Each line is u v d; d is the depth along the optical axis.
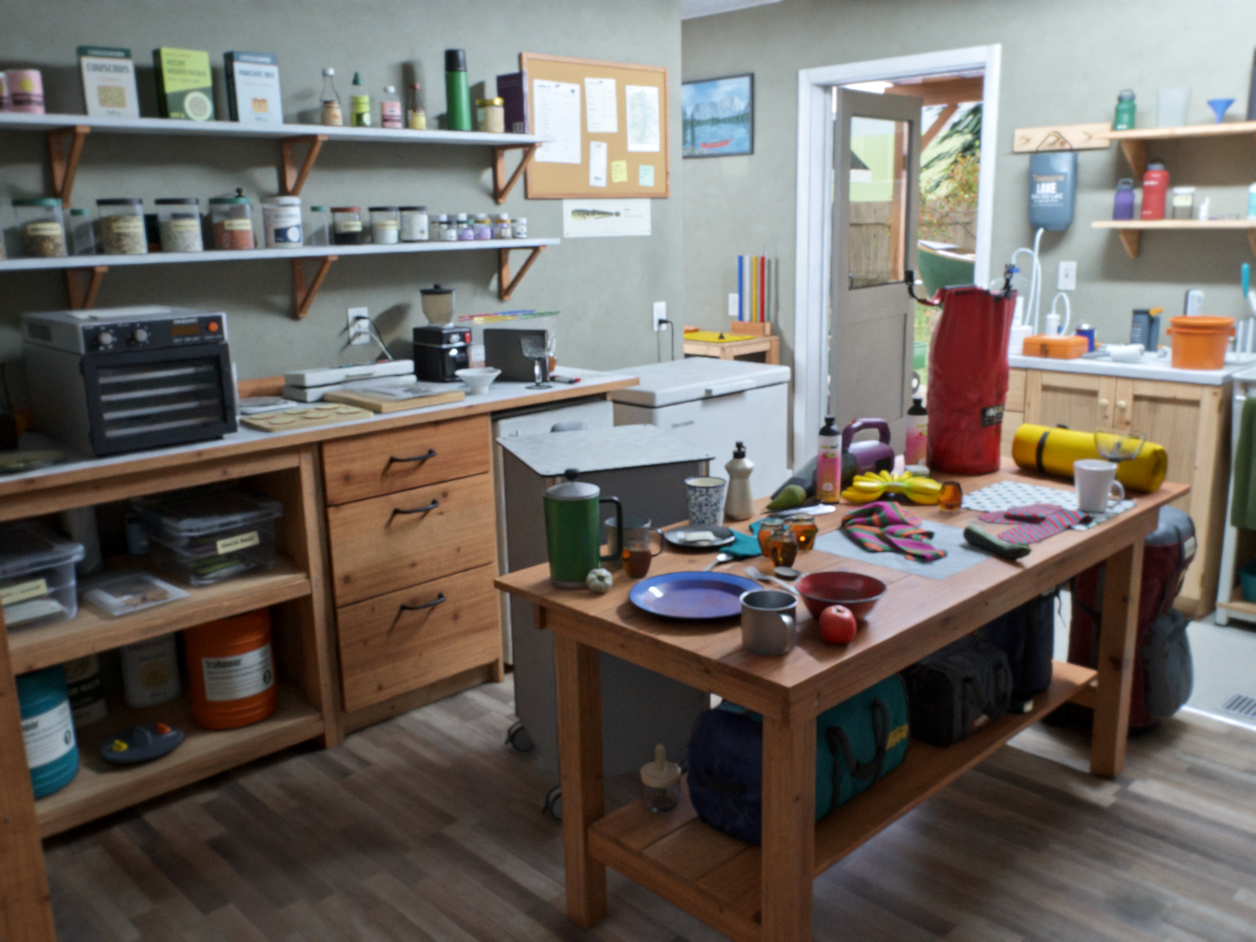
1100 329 4.470
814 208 5.418
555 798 2.637
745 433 4.076
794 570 2.090
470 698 3.340
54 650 2.488
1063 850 2.493
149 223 2.974
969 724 2.471
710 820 2.134
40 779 2.576
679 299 4.594
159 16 2.989
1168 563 2.847
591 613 1.908
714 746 2.085
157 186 3.052
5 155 2.781
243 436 2.757
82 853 2.560
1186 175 4.136
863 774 2.138
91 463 2.483
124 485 2.541
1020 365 4.096
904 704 2.320
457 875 2.445
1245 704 3.188
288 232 3.145
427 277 3.712
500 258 3.899
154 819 2.700
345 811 2.718
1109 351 3.959
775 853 1.814
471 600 3.289
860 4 4.997
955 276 7.583
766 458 4.188
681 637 1.793
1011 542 2.253
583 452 2.655
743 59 5.524
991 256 4.754
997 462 2.845
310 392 3.222
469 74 3.708
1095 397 3.927
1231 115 3.992
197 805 2.760
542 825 2.638
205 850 2.562
